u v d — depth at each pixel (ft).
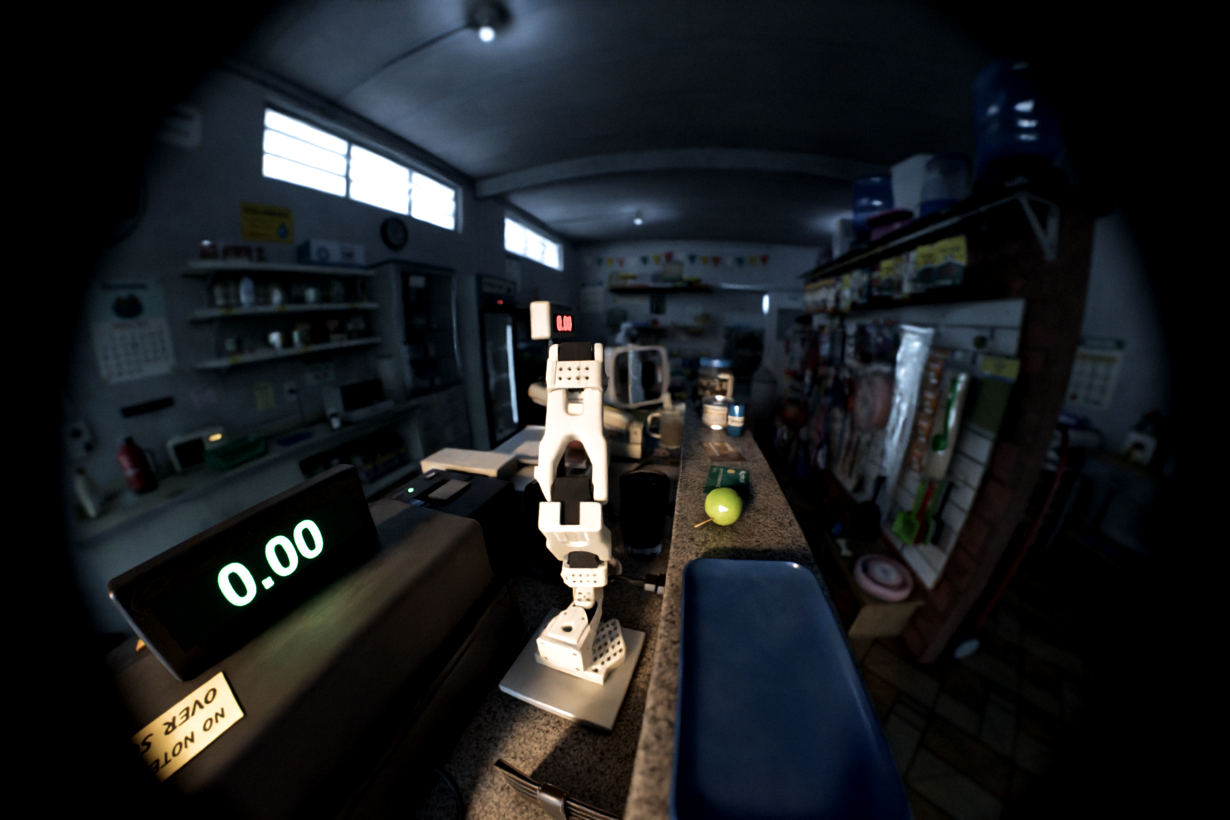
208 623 0.368
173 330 2.404
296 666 0.426
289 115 3.069
